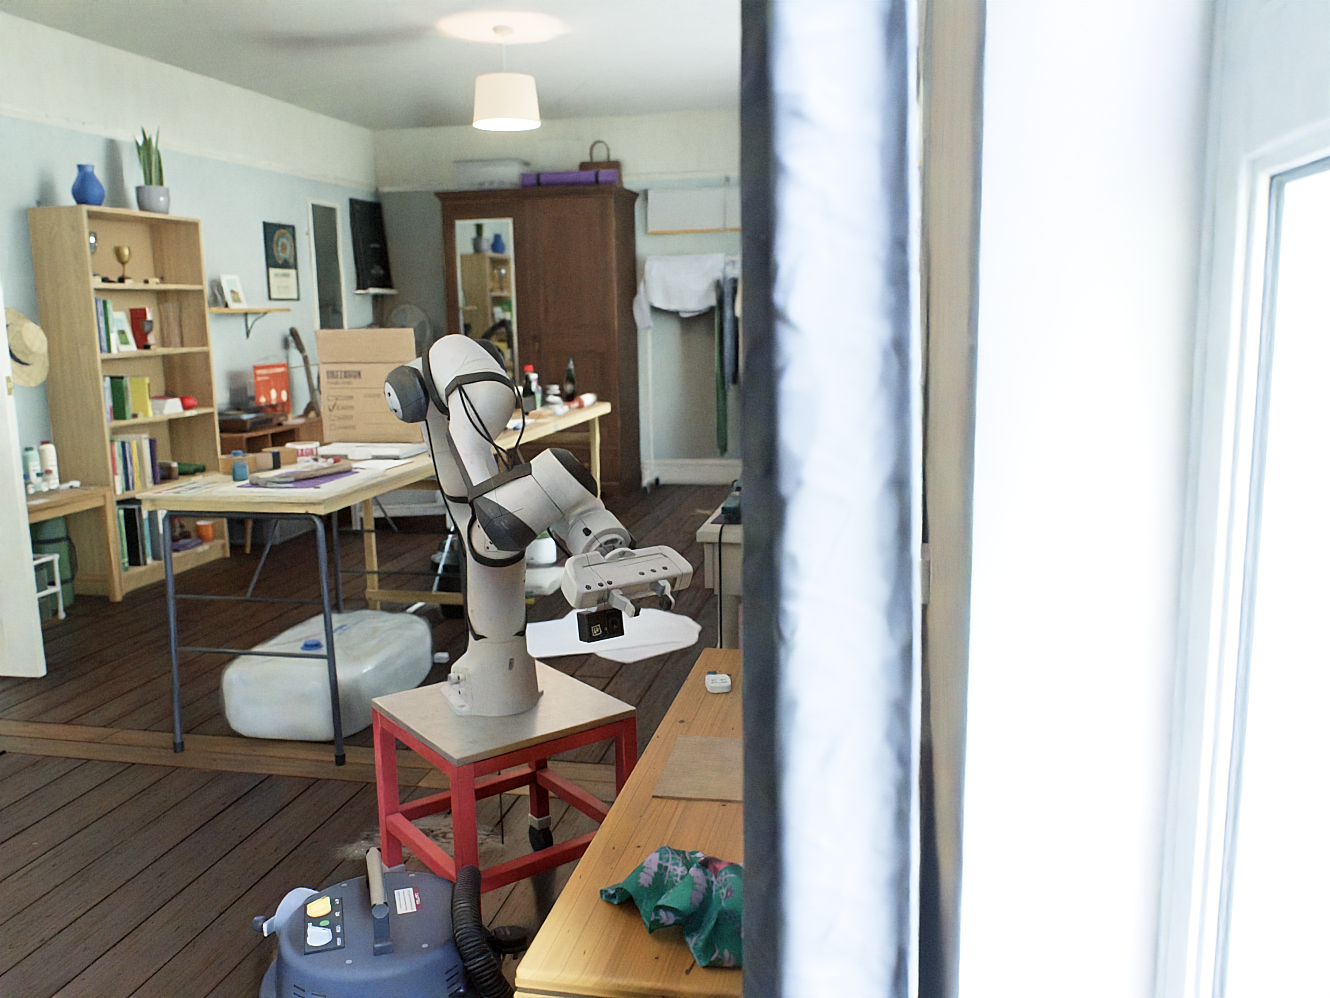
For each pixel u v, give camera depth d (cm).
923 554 204.2
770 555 69.8
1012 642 81.3
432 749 197.7
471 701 209.2
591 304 691.1
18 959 208.1
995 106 75.5
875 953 63.1
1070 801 82.4
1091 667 80.4
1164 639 79.0
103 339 471.9
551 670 234.5
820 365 59.3
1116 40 73.2
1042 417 78.2
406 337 350.6
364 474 312.8
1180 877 78.8
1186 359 75.6
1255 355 68.2
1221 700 72.3
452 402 176.9
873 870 62.5
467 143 752.6
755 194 67.3
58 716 336.5
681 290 699.9
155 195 508.5
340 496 288.8
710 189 716.7
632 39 520.2
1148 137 73.8
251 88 612.7
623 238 704.0
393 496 610.5
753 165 67.1
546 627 420.0
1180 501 77.2
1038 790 82.7
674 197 721.4
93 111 500.8
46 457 462.9
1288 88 59.0
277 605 461.7
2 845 253.9
